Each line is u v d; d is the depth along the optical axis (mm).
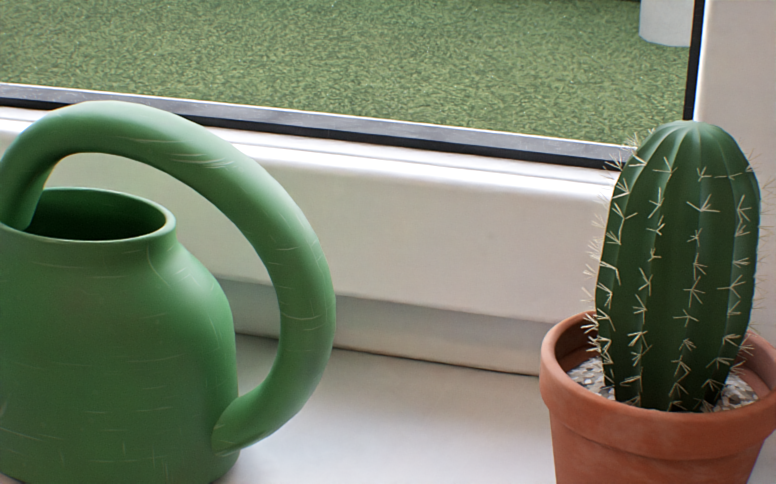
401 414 566
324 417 561
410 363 611
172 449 486
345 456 532
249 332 628
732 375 480
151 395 475
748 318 436
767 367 465
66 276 470
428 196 557
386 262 572
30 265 474
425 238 564
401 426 556
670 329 429
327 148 585
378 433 550
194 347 478
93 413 474
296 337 466
